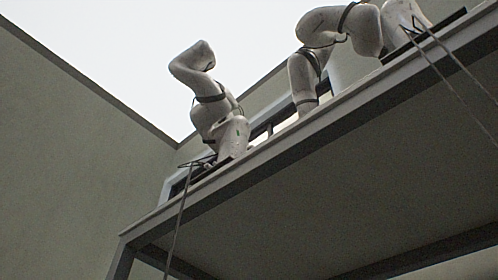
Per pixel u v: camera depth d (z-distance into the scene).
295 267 1.239
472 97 0.727
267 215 1.032
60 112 2.909
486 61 0.670
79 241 2.457
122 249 1.066
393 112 0.759
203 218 1.053
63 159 2.700
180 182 3.389
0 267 2.019
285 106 2.748
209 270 1.276
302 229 1.076
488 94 0.427
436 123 0.776
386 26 0.887
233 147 1.071
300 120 0.795
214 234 1.111
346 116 0.710
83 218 2.571
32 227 2.268
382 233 1.076
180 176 3.368
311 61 1.165
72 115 2.987
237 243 1.143
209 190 0.912
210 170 0.963
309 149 0.777
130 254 1.075
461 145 0.818
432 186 0.920
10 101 2.615
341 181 0.918
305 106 1.093
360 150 0.840
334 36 1.162
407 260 1.121
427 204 0.972
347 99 0.735
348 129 0.733
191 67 1.160
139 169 3.253
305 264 1.222
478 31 0.593
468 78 0.696
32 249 2.199
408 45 0.694
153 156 3.489
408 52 0.674
